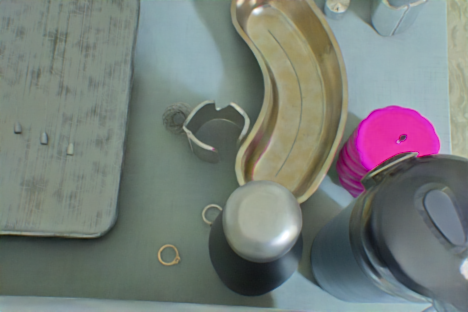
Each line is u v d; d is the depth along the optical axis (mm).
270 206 277
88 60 589
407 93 575
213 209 544
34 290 526
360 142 468
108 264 531
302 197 504
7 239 539
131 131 568
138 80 583
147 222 542
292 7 585
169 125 555
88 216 543
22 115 573
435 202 284
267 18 600
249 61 587
